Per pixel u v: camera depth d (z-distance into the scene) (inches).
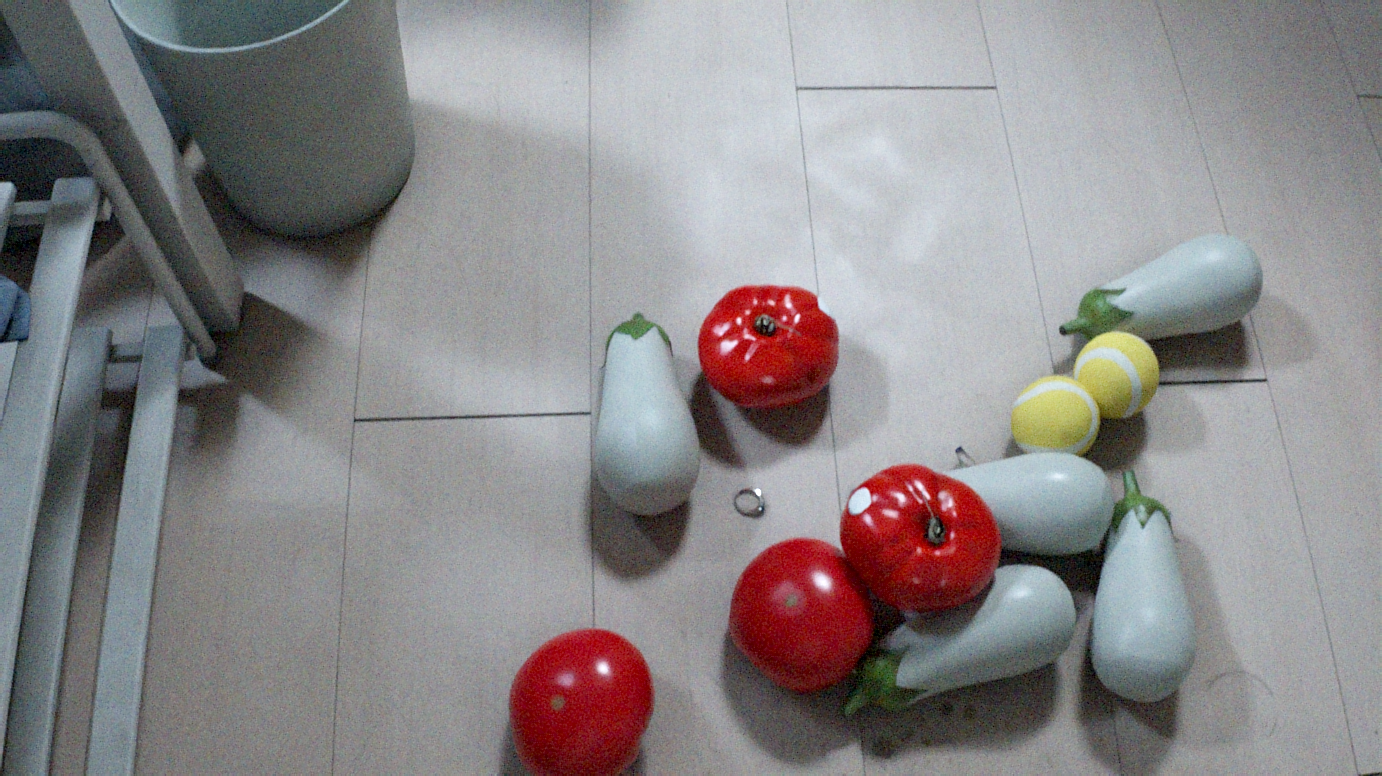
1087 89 46.81
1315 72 47.80
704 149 44.92
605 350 39.98
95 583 37.09
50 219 31.50
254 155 38.28
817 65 46.84
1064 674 36.80
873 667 34.90
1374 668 36.99
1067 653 37.09
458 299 41.90
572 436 39.81
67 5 27.76
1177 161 45.44
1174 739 35.96
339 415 39.89
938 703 36.34
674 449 36.73
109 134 31.87
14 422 28.87
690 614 37.36
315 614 36.96
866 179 44.55
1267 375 41.52
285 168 38.99
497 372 40.74
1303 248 43.92
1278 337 42.21
